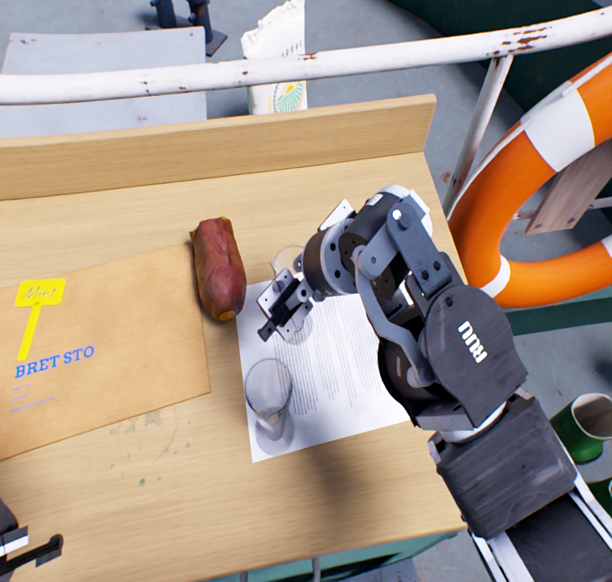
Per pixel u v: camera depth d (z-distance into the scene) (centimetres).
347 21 243.2
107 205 69.7
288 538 47.7
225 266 57.2
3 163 64.9
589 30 69.2
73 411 53.7
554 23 68.7
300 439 52.6
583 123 67.5
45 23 238.0
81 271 63.3
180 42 200.8
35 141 63.3
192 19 217.9
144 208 69.5
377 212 31.4
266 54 159.3
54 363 56.7
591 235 174.1
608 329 154.7
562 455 28.1
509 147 73.1
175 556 46.9
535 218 99.8
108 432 53.0
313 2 251.9
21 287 61.7
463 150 84.3
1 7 241.1
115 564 46.7
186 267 63.7
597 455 132.2
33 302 60.6
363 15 245.9
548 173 74.0
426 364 29.0
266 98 170.3
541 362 148.7
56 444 52.4
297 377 56.3
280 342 58.6
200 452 51.9
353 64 66.1
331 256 36.7
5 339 58.3
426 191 71.4
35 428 52.8
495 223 81.7
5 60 191.3
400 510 49.1
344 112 67.0
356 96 213.8
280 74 65.3
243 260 64.9
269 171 73.4
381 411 54.2
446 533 68.6
